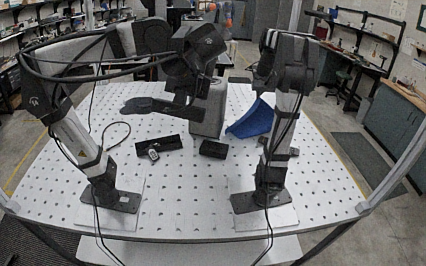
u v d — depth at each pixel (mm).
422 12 1353
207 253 954
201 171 678
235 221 514
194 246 984
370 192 1540
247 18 6779
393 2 1839
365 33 2481
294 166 714
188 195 593
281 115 416
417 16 1473
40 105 280
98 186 441
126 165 676
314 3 4201
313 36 376
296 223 505
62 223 459
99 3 6231
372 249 1065
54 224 450
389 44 2194
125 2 8803
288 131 437
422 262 814
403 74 2020
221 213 547
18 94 2630
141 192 575
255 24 6577
